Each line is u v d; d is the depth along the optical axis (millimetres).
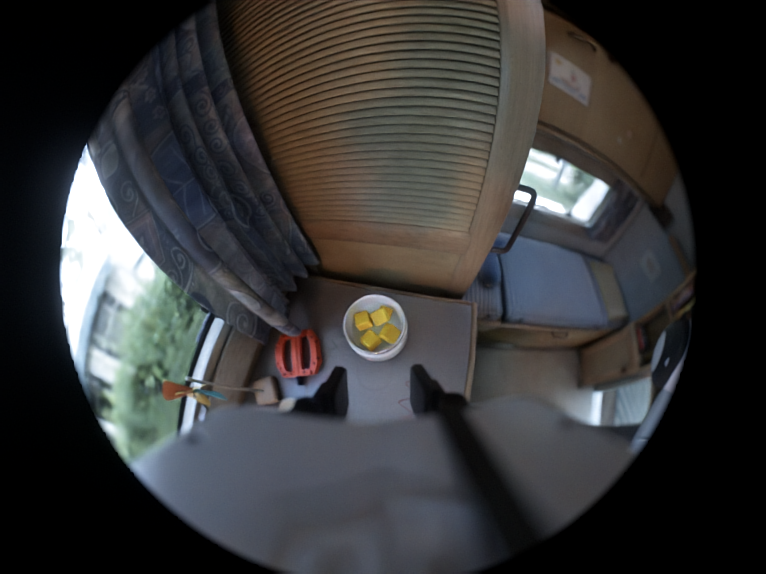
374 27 62
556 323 587
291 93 135
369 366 323
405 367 314
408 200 252
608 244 621
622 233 466
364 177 237
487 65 72
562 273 693
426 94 123
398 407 269
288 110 156
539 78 52
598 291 567
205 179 144
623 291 458
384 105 144
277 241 301
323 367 328
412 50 83
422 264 371
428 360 315
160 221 102
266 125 176
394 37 71
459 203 232
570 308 573
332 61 100
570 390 596
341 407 76
